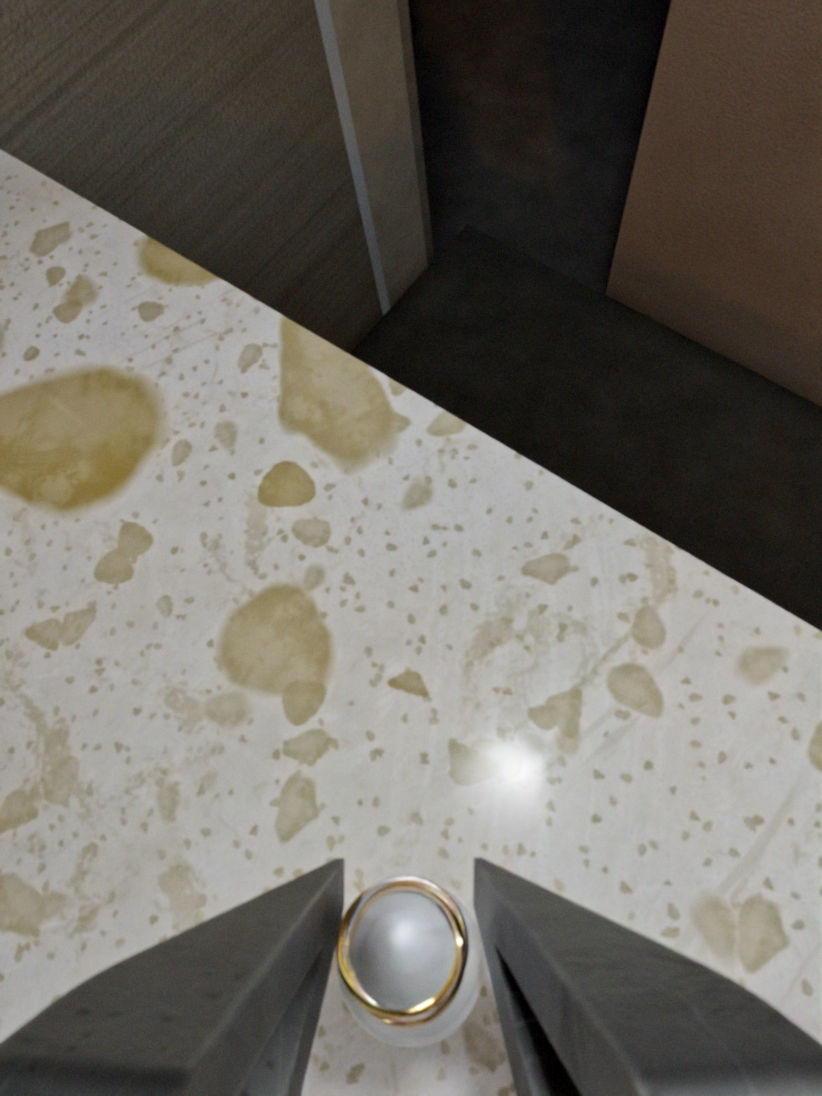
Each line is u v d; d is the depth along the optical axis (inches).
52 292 13.24
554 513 10.51
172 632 10.58
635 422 43.94
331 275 41.72
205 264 33.42
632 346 45.85
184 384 12.14
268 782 9.65
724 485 41.83
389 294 48.11
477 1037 8.34
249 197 33.22
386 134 38.41
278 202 34.89
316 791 9.54
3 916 9.46
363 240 42.25
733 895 8.53
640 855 8.80
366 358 48.01
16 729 10.35
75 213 13.89
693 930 8.46
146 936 9.16
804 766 8.93
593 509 10.46
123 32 24.41
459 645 9.99
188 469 11.54
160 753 9.97
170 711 10.16
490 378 46.30
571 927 3.71
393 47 35.08
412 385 46.83
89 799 9.87
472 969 4.93
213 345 12.36
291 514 11.03
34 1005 9.04
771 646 9.48
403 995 4.23
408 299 49.31
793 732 9.08
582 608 9.97
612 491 42.54
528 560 10.31
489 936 4.65
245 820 9.52
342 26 31.81
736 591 9.79
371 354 48.08
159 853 9.50
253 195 33.34
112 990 2.95
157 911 9.25
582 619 9.91
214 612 10.61
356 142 36.89
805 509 40.74
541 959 3.43
